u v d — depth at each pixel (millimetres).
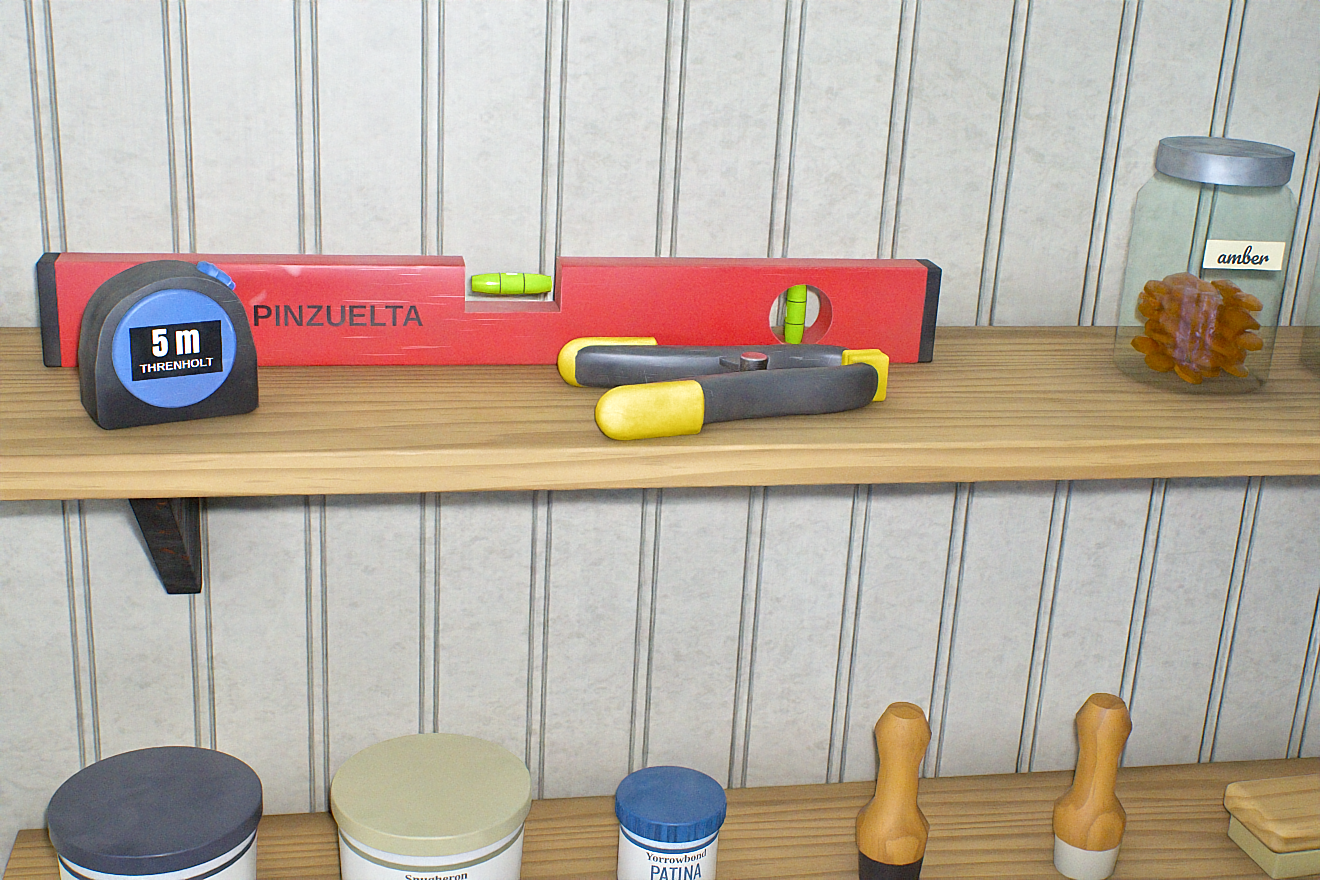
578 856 948
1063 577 1023
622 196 891
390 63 845
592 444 725
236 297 719
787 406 769
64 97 821
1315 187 966
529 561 952
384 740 973
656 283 831
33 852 925
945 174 921
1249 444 782
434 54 848
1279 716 1089
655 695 997
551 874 930
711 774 1023
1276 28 928
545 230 889
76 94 822
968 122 913
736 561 977
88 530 897
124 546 904
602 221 893
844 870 948
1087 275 957
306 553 925
